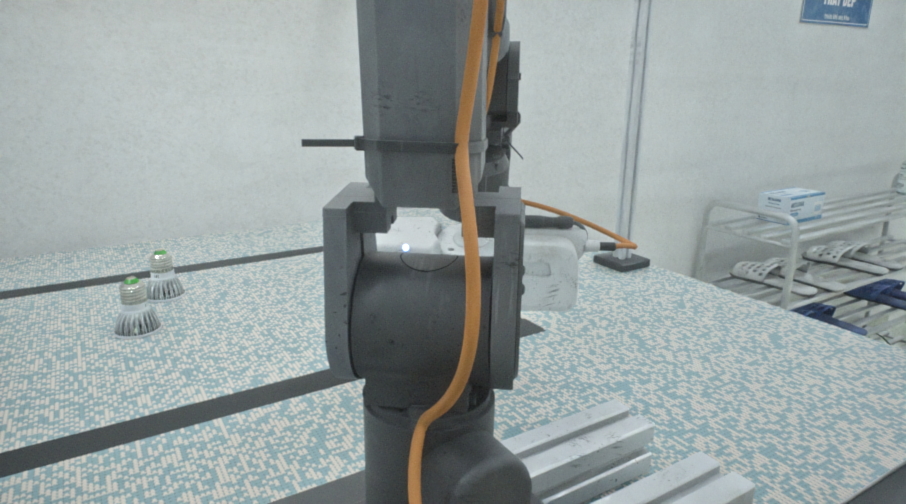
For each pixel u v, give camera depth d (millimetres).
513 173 1459
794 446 472
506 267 243
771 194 1819
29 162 960
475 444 261
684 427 496
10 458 451
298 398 536
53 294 778
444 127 230
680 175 1778
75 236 1016
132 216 1054
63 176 988
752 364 604
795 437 484
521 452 399
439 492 251
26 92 937
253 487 422
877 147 2340
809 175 2137
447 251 524
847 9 2014
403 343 255
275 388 552
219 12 1049
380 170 239
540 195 1519
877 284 2311
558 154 1518
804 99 2012
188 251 965
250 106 1112
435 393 267
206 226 1121
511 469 254
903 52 2273
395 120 231
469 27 220
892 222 2555
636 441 423
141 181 1048
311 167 1198
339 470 440
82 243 1024
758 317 720
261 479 430
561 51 1448
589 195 1607
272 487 422
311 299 767
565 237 535
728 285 2038
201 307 739
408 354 257
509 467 253
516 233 240
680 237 1846
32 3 916
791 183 2090
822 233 1707
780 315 727
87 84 975
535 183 1502
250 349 629
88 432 484
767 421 506
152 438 477
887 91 2279
